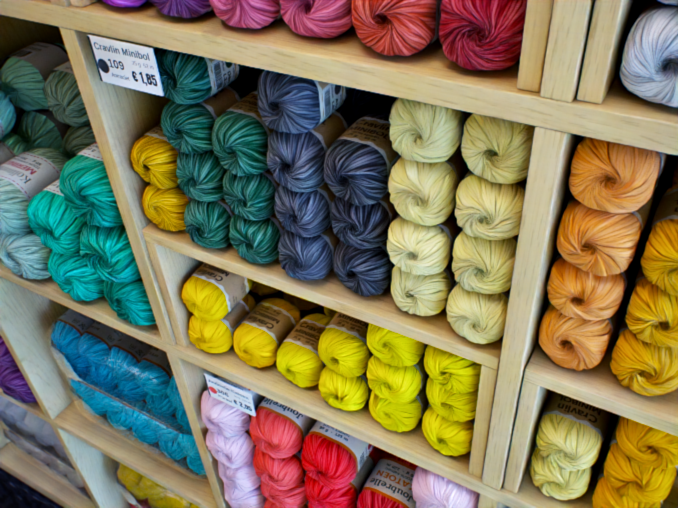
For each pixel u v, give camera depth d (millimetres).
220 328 656
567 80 319
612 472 481
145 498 1230
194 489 957
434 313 486
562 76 319
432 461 575
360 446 697
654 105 319
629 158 337
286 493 774
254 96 499
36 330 982
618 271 379
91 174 590
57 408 1065
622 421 456
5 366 1026
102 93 517
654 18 297
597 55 309
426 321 494
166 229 585
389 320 498
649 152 339
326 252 511
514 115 343
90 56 498
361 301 514
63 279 736
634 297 396
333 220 473
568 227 377
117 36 459
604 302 396
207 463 839
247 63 414
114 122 536
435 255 446
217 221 546
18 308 942
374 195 443
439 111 385
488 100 346
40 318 982
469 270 433
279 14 411
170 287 640
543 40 317
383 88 374
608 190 351
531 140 367
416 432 598
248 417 748
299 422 719
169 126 500
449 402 529
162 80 480
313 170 458
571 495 525
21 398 1060
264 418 718
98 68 484
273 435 706
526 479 557
